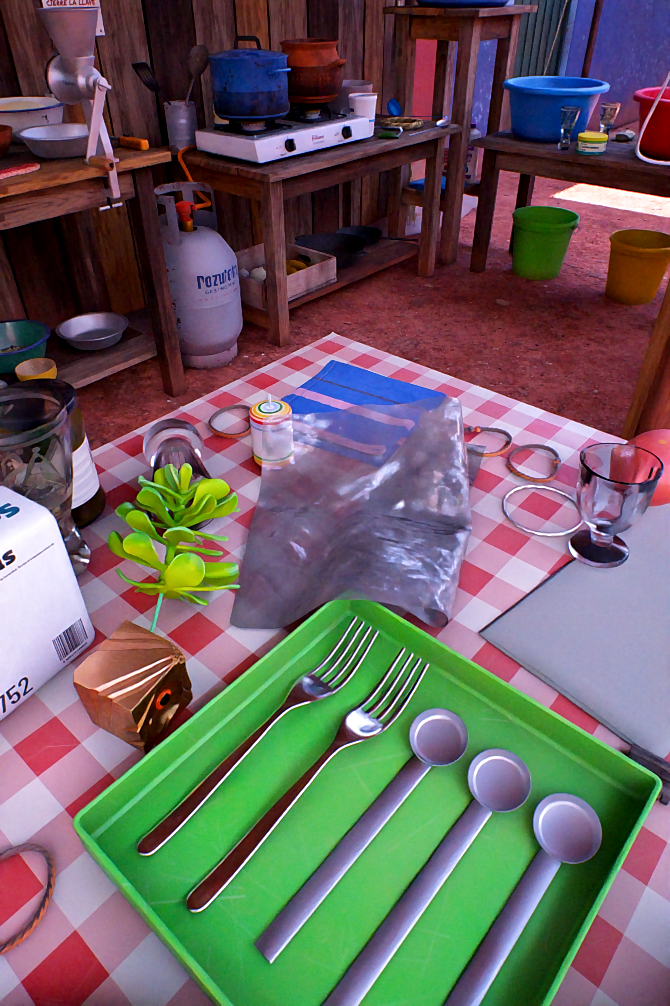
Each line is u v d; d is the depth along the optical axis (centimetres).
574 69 504.7
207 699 44.5
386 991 31.3
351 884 35.0
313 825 37.5
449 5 266.8
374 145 244.0
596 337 259.5
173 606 51.1
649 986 31.8
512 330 265.2
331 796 38.8
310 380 78.2
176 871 35.6
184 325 226.5
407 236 359.4
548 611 49.9
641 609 50.0
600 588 51.7
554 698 44.4
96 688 39.4
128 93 235.9
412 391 75.6
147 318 275.8
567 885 34.9
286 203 312.3
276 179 212.8
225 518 59.2
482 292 296.6
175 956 32.1
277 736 41.8
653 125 243.8
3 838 37.4
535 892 34.4
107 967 32.6
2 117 181.6
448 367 240.2
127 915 34.4
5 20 199.2
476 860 35.9
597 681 45.0
